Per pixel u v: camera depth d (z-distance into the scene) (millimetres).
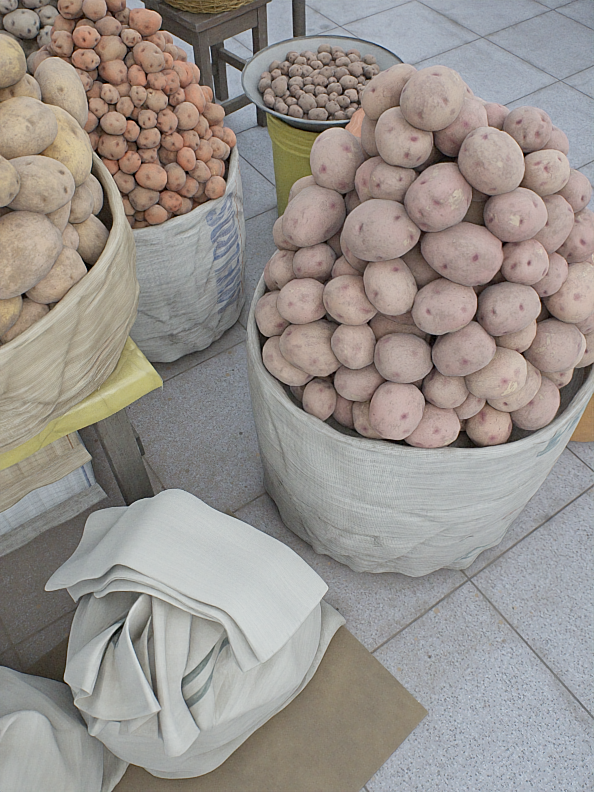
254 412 1225
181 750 903
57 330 898
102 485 1526
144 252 1411
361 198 963
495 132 815
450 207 830
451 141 868
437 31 2764
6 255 821
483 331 901
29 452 1044
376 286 894
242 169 2220
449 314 869
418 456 990
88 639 1016
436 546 1239
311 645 1127
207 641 947
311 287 985
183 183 1358
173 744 900
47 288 899
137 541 993
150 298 1509
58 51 1240
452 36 2738
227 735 1072
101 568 1021
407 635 1325
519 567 1406
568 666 1289
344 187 1000
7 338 891
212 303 1618
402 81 881
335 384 1000
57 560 1421
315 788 1168
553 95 2474
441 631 1330
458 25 2793
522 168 835
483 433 1007
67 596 1375
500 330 893
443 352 909
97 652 918
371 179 897
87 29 1223
